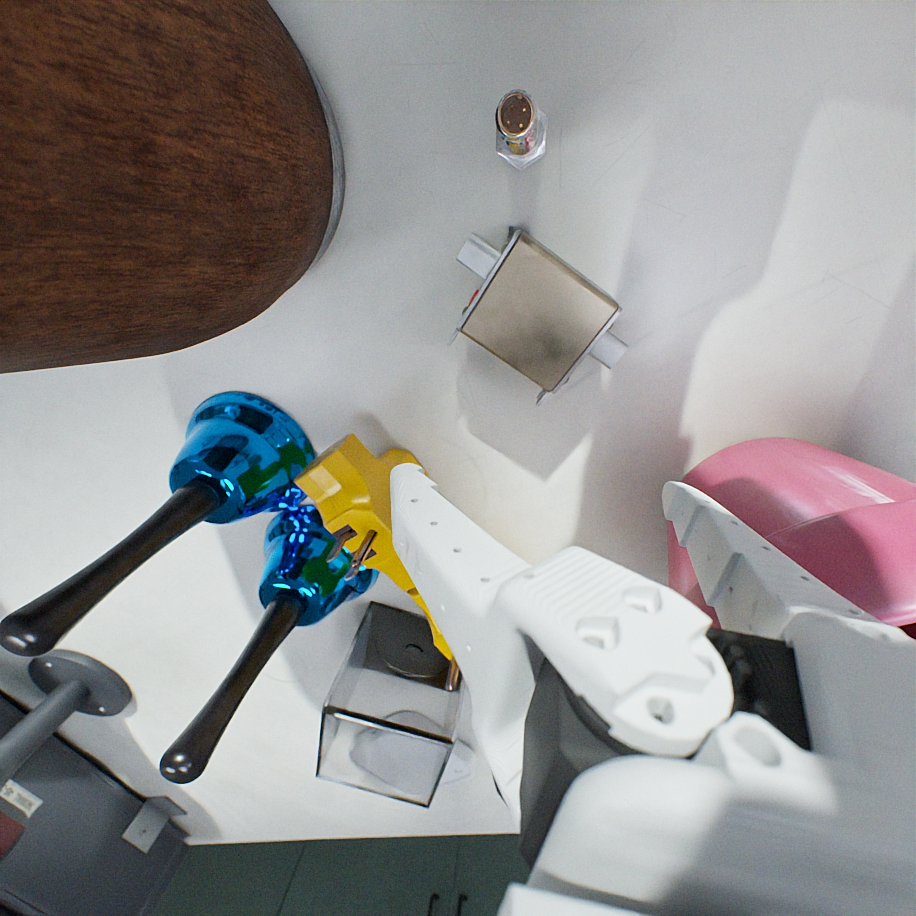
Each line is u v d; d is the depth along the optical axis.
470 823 0.441
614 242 0.182
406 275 0.200
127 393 0.252
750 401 0.205
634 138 0.165
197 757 0.175
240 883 1.496
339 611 0.315
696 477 0.210
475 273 0.180
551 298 0.168
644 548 0.253
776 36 0.148
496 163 0.175
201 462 0.212
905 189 0.162
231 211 0.109
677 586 0.173
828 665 0.054
